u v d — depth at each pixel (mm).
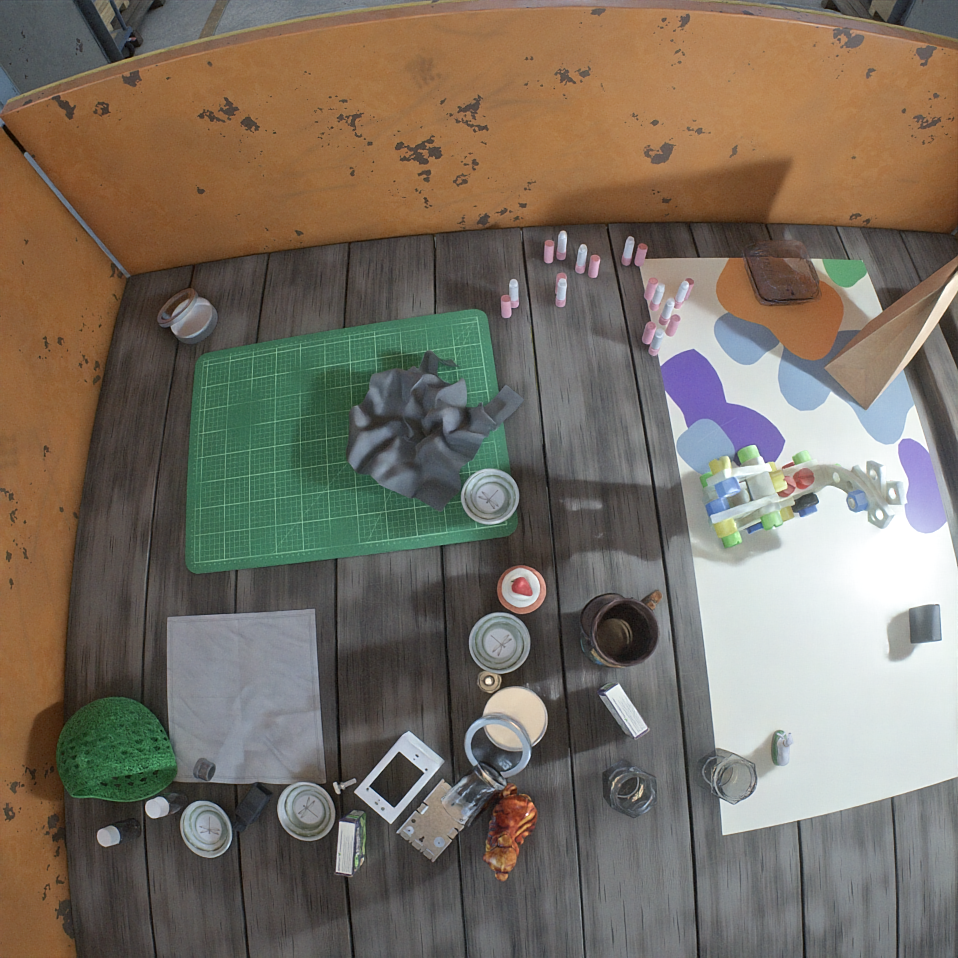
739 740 871
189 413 1092
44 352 942
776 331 1123
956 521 980
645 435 1065
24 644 831
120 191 986
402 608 961
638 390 1092
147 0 3152
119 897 783
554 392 1086
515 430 1062
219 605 965
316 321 1153
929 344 1055
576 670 921
